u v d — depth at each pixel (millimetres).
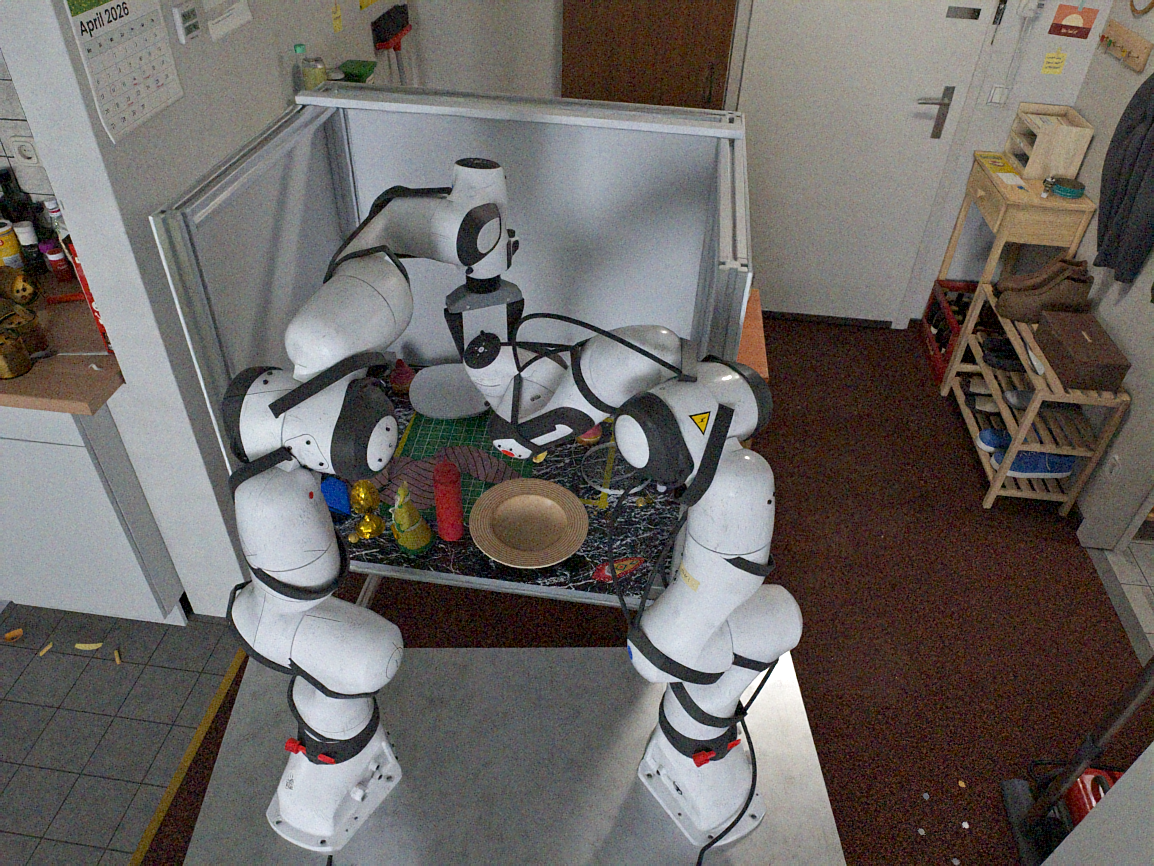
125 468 2040
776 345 3681
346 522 1681
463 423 1938
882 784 2092
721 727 1224
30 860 1870
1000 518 2865
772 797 1316
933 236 3525
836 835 1270
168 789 2016
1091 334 2651
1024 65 3070
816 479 2993
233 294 1430
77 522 2060
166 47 1697
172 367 1850
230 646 2352
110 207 1601
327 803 1215
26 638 2344
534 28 3199
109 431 1962
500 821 1272
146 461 2047
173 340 1843
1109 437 2652
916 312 3774
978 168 3226
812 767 1358
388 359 2076
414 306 2010
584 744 1378
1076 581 2647
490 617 2466
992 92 3135
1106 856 1533
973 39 3012
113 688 2231
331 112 1645
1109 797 1546
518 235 1851
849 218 3504
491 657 1507
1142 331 2562
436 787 1311
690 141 1665
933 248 3571
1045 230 2974
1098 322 2713
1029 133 3198
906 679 2340
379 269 1025
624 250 1838
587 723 1409
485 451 1862
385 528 1671
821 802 1311
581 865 1224
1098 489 2726
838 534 2781
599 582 1580
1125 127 2562
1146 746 2191
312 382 944
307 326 940
